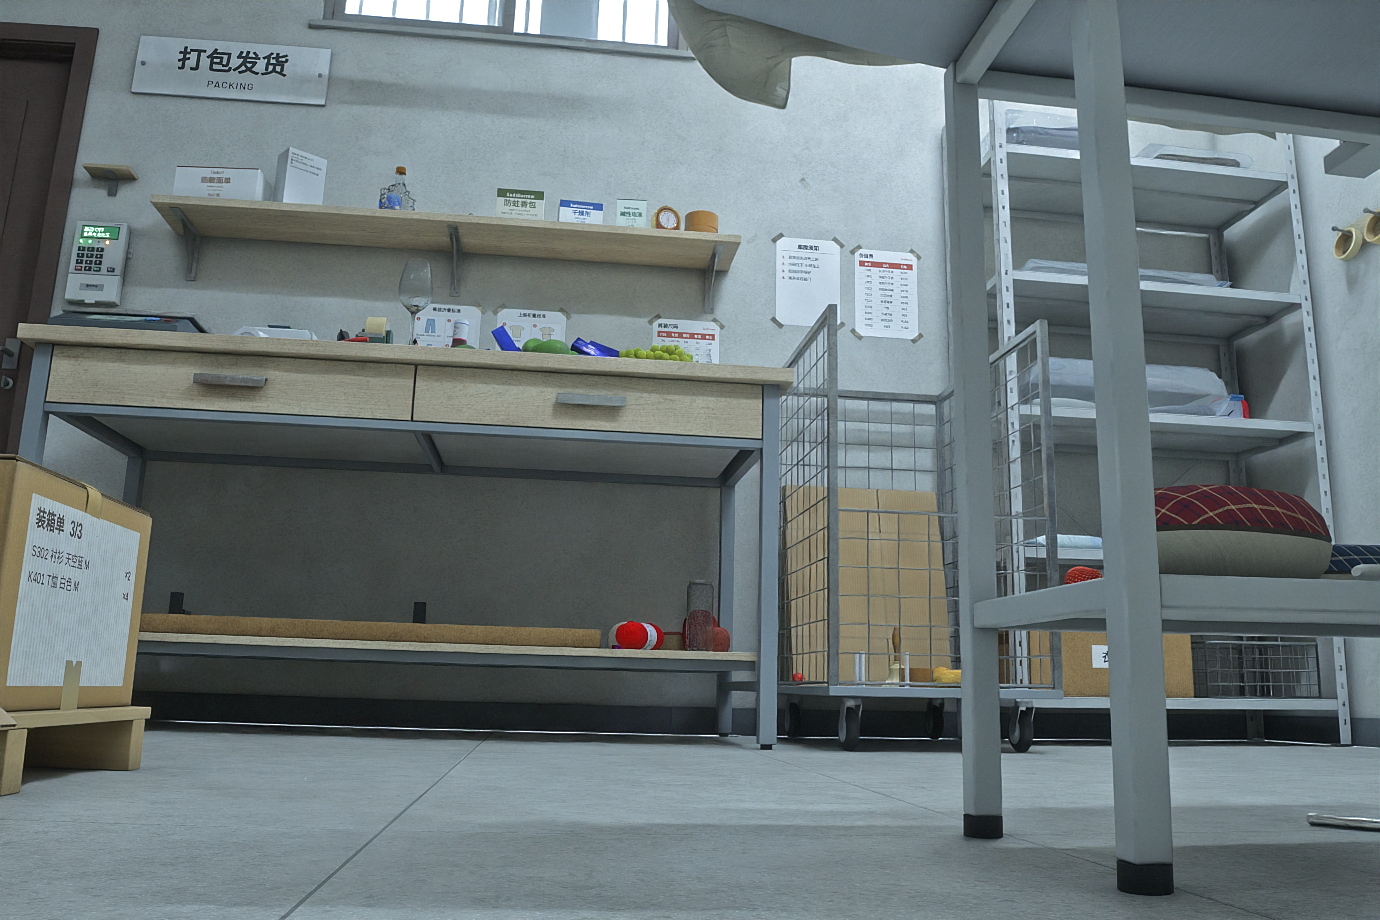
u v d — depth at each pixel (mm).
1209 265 3726
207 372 2490
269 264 3288
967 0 1097
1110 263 837
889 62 1243
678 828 1065
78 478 3086
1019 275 3121
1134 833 750
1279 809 1309
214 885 696
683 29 1142
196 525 3105
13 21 3337
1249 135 3622
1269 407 3461
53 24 3352
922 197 3628
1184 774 1893
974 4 1103
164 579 3063
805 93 3650
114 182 3272
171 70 3360
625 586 3234
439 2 3590
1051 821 1175
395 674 3096
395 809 1150
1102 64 874
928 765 2058
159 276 3236
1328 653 3125
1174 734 3355
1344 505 3094
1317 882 790
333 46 3461
